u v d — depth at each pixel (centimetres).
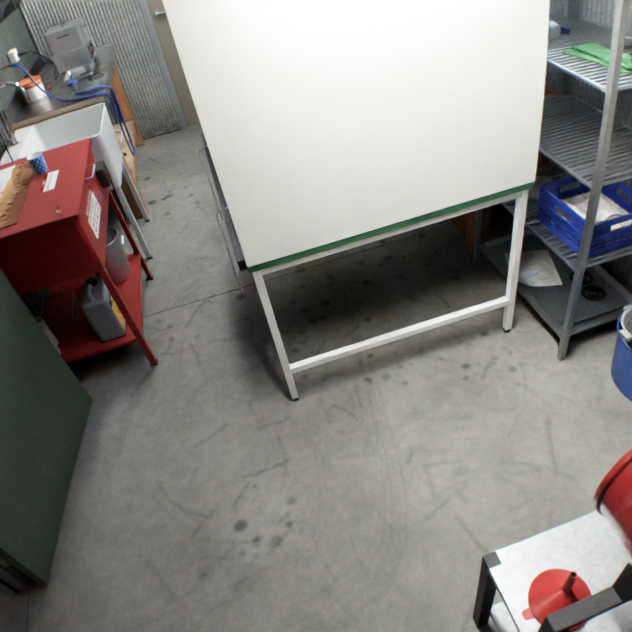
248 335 276.9
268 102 150.3
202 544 197.3
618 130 202.7
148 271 324.7
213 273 322.9
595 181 172.6
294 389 234.0
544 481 193.4
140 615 180.9
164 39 452.8
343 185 173.6
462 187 187.0
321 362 227.6
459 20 149.3
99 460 233.5
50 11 407.7
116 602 185.5
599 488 92.7
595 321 228.0
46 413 218.2
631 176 177.6
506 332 248.9
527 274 256.5
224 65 140.9
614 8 189.7
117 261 289.2
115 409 254.1
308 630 169.6
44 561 194.4
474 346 246.2
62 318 266.3
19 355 206.8
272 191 168.1
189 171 432.4
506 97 169.1
